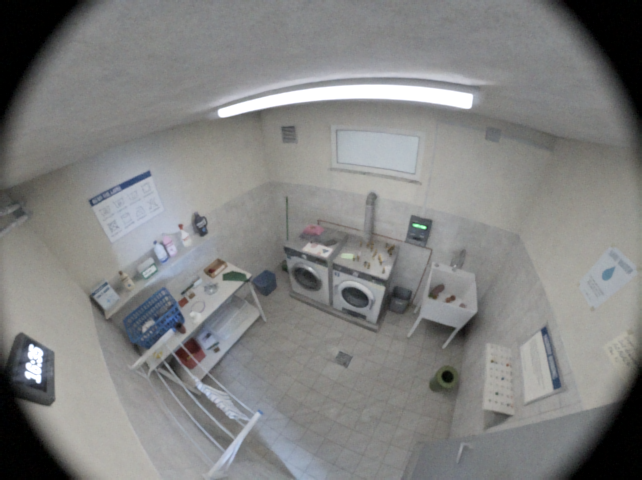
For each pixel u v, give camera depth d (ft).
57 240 2.471
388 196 6.791
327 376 6.478
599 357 1.178
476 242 5.819
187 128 4.969
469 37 0.460
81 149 1.658
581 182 2.097
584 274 1.851
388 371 6.421
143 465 1.052
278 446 4.380
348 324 8.306
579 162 2.125
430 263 7.268
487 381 2.997
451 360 6.301
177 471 1.335
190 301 5.840
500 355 3.388
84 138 1.216
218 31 0.468
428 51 0.726
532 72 0.544
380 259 6.657
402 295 8.619
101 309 3.630
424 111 4.643
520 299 3.836
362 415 5.190
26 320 0.981
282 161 8.218
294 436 4.685
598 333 1.312
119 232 3.983
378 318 8.003
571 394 1.342
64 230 2.595
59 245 2.527
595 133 1.132
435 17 0.391
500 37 0.382
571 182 2.393
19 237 1.454
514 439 1.324
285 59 1.002
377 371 6.477
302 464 3.916
